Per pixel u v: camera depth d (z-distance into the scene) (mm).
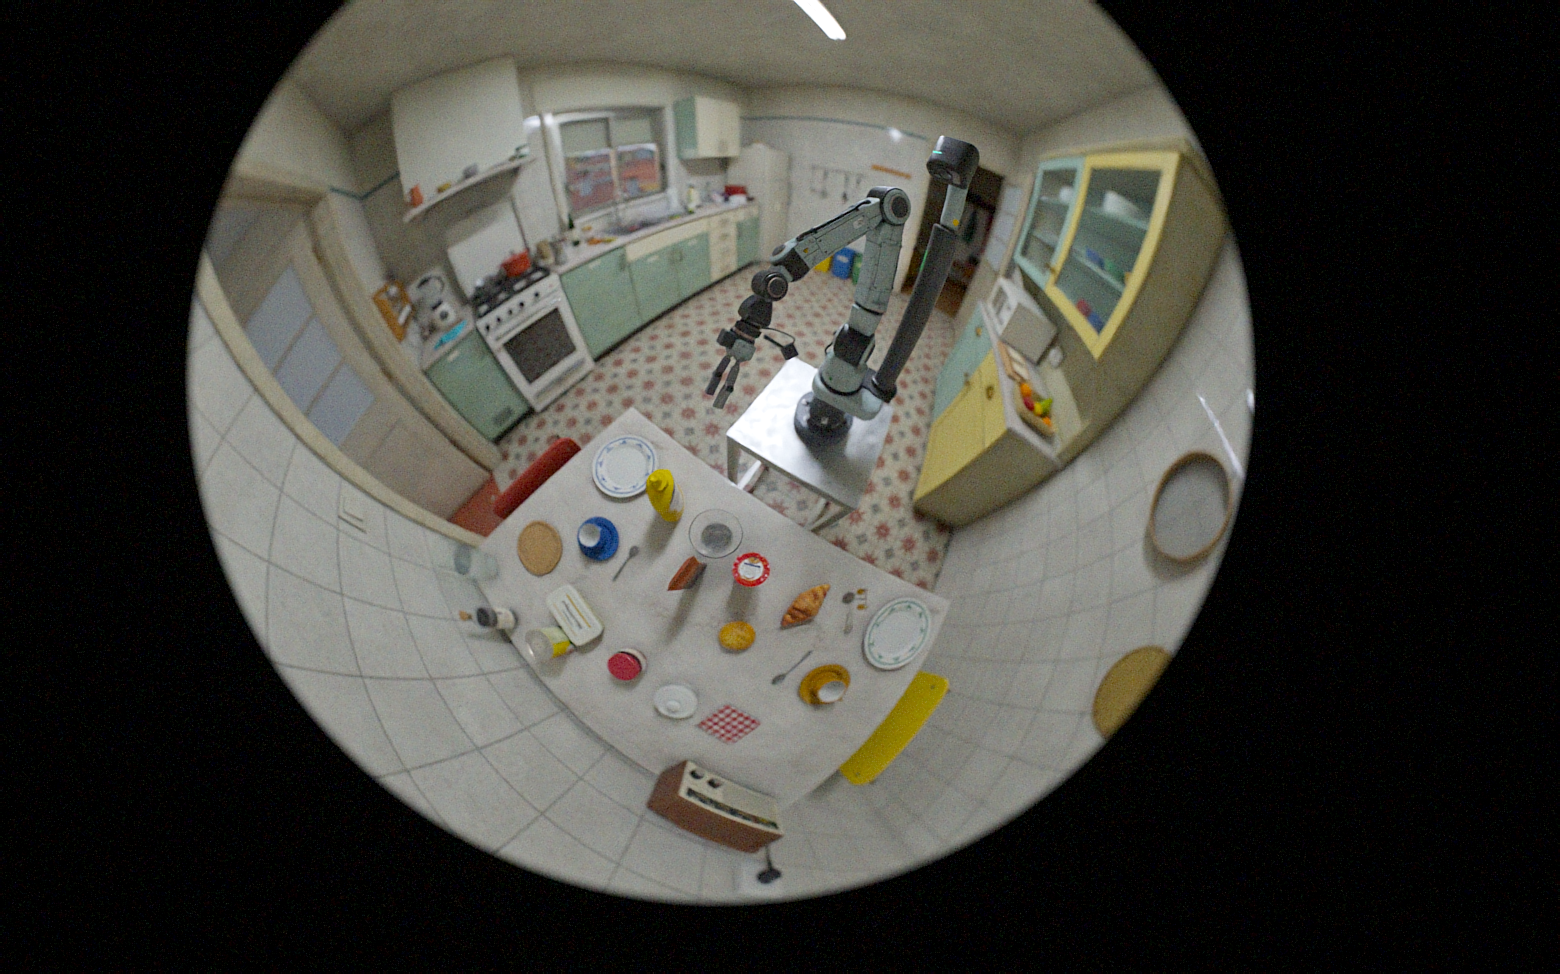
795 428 702
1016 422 539
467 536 492
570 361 1741
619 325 2027
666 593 438
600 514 566
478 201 1004
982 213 2330
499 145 728
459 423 1060
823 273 3150
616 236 1730
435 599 185
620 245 1664
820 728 157
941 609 308
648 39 691
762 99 2069
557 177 1388
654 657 323
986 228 2398
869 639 306
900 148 1649
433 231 827
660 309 2320
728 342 410
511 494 551
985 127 777
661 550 511
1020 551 390
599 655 308
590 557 474
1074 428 349
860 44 557
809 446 664
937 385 1639
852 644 315
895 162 1808
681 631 375
